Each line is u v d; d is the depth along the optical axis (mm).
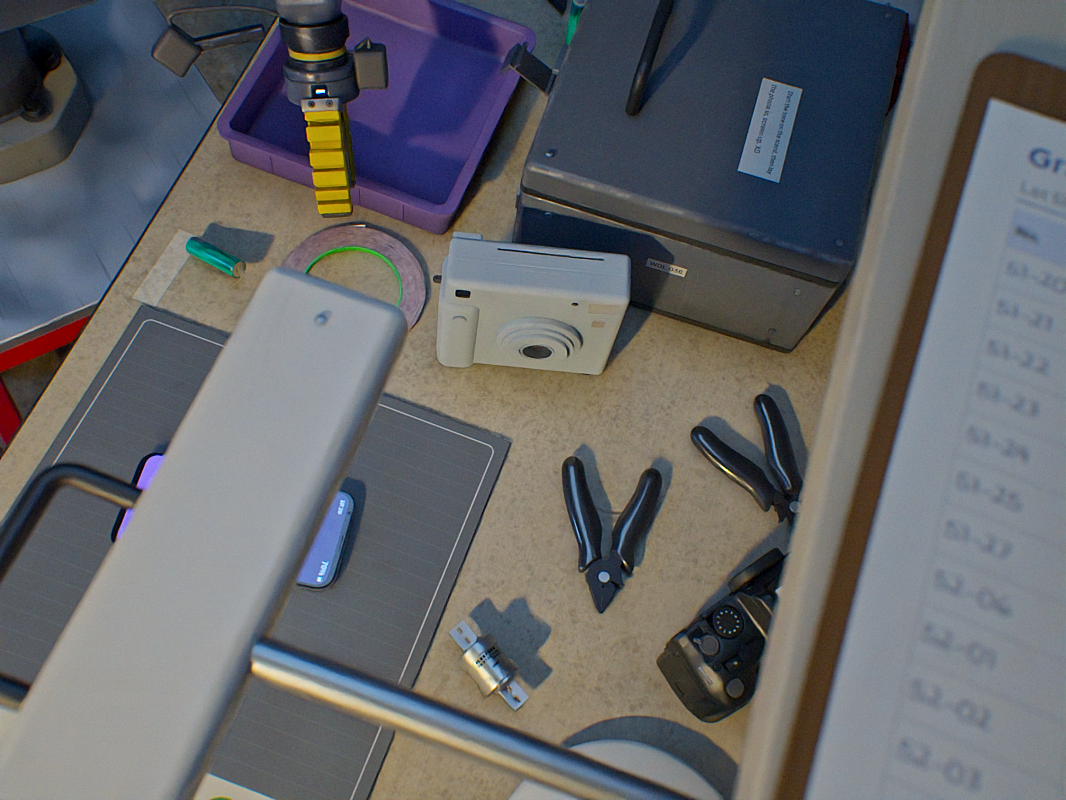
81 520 738
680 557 772
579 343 768
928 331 324
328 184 749
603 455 801
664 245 773
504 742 348
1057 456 310
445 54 950
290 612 724
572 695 722
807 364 853
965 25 386
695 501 792
